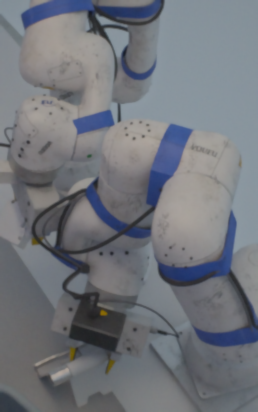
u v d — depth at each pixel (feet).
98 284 3.171
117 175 2.623
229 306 2.523
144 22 3.260
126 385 3.570
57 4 2.864
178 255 2.365
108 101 2.953
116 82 3.710
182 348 3.672
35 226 2.970
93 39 2.934
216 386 3.517
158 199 2.604
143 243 2.962
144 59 3.498
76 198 2.876
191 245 2.335
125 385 3.569
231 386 3.507
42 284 3.933
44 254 4.067
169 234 2.345
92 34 2.972
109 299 3.160
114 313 3.024
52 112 2.875
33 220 3.056
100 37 2.982
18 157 2.983
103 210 2.830
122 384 3.572
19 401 2.569
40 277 3.962
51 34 2.866
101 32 3.293
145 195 2.709
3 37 5.359
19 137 2.905
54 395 3.497
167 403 3.519
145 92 3.773
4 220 3.461
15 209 3.464
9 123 4.745
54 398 3.486
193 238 2.328
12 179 3.091
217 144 2.555
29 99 2.920
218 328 2.615
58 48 2.870
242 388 3.543
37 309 3.817
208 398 3.508
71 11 2.880
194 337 3.460
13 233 3.408
